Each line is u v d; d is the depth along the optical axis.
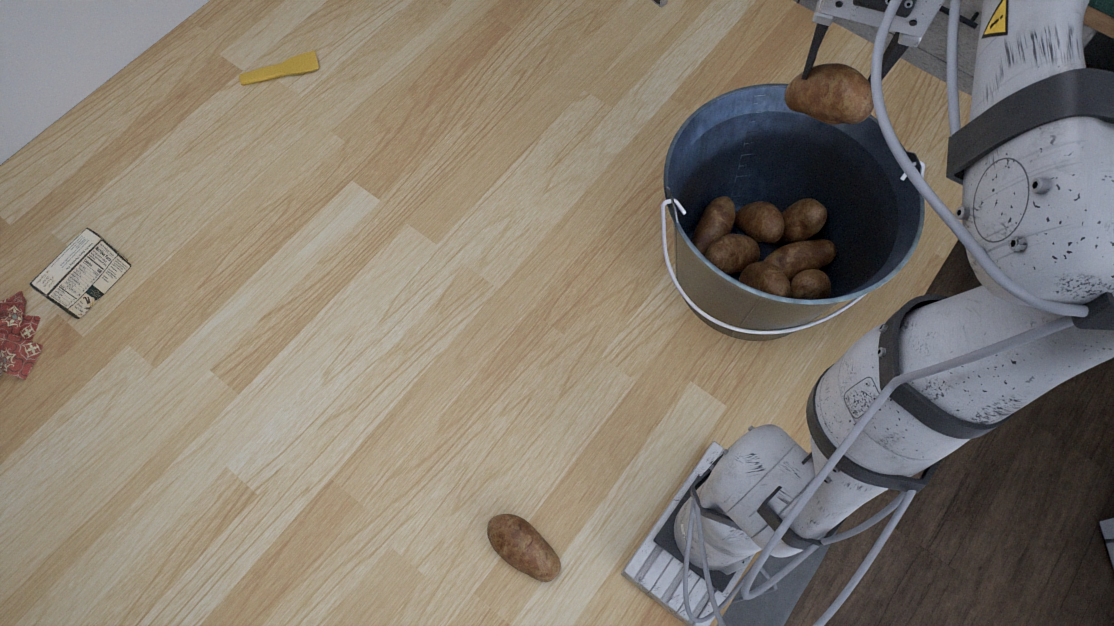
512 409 1.078
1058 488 1.816
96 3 1.219
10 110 1.203
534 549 0.948
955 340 0.445
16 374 1.085
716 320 1.026
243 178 1.234
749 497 0.670
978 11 1.529
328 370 1.100
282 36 1.359
